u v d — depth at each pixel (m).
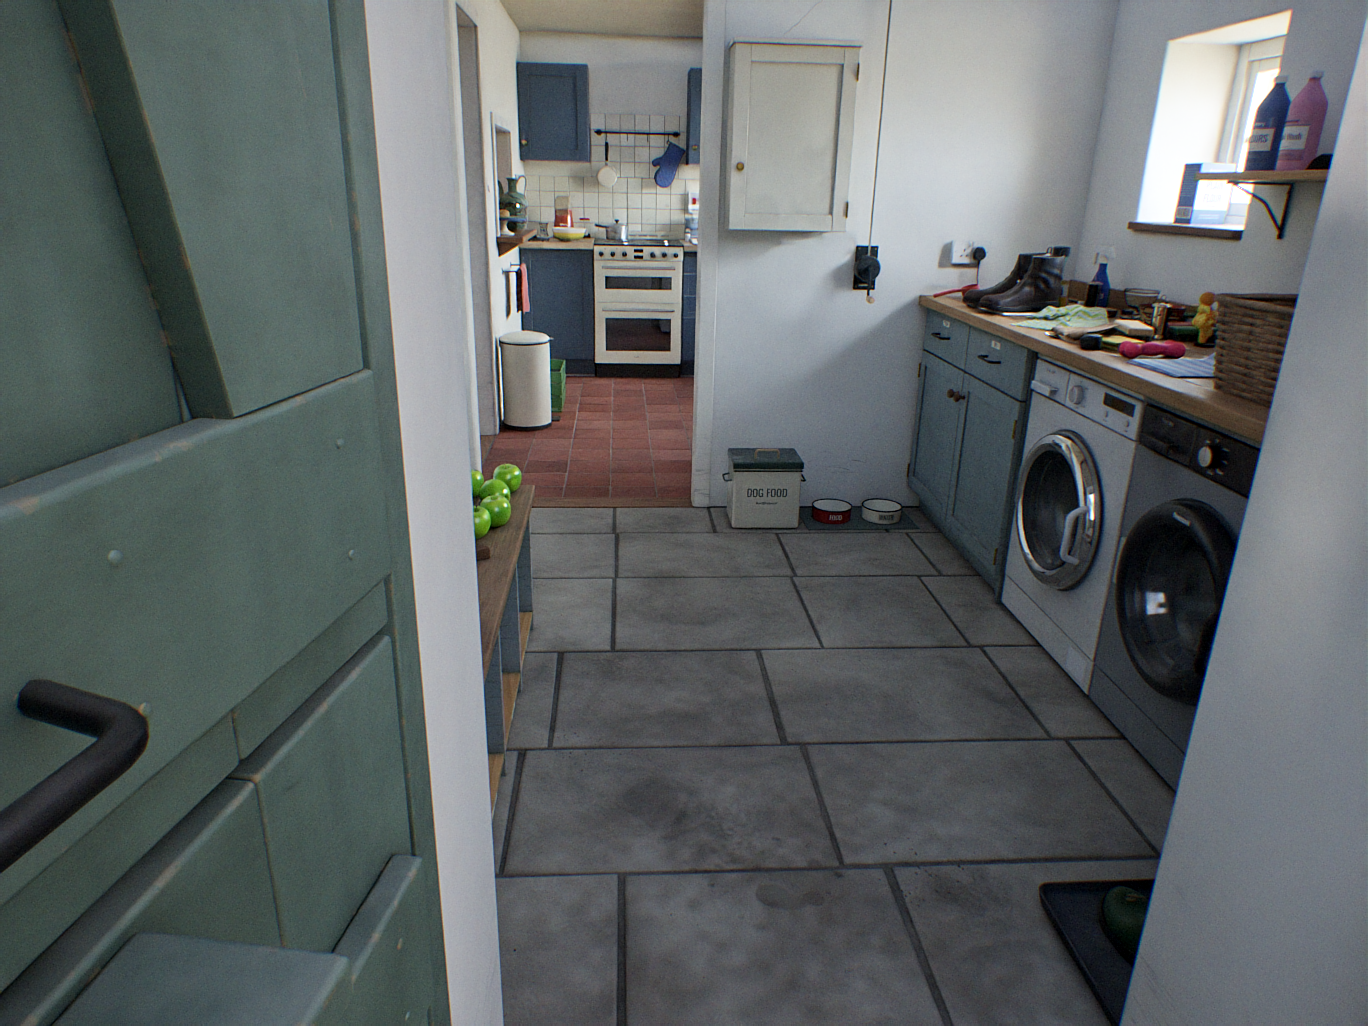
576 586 3.133
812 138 3.312
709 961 1.635
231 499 0.378
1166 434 2.126
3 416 0.295
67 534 0.296
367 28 0.606
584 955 1.641
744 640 2.790
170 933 0.382
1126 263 3.335
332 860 0.521
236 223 0.371
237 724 0.431
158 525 0.337
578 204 6.610
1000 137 3.514
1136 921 1.645
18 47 0.290
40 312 0.306
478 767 1.077
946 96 3.451
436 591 0.831
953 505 3.413
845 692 2.518
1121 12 3.364
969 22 3.370
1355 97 0.946
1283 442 1.049
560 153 6.214
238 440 0.379
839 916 1.743
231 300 0.371
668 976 1.602
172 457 0.342
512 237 5.005
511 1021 1.509
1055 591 2.677
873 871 1.860
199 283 0.352
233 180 0.367
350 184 0.531
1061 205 3.617
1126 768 2.215
